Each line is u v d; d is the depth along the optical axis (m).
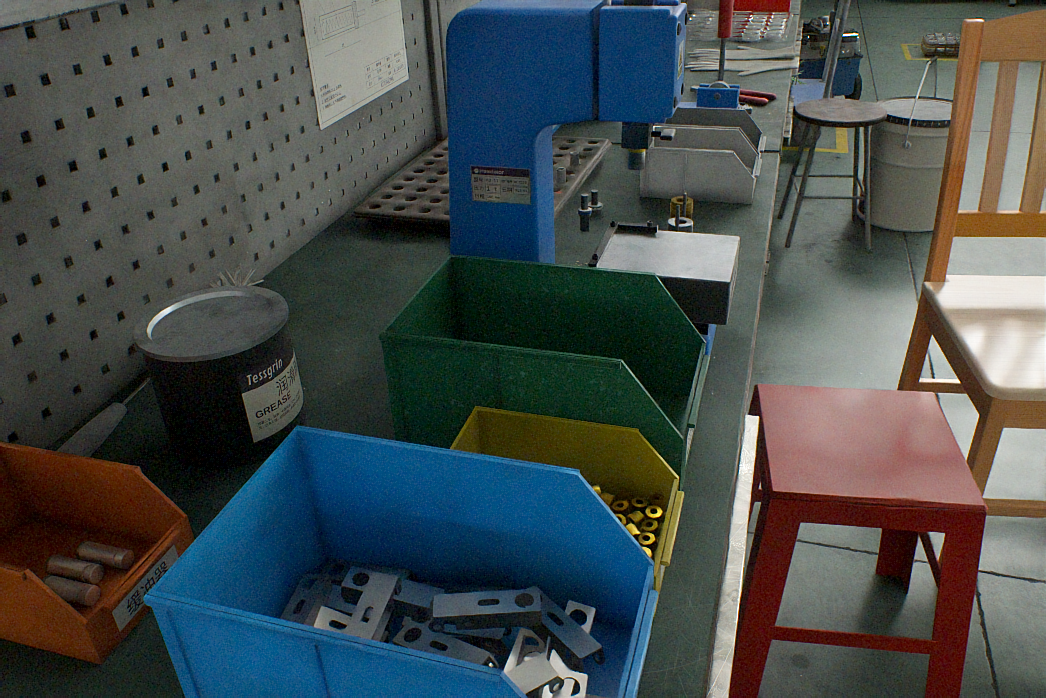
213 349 0.672
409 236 1.153
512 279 0.778
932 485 1.196
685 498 0.670
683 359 0.767
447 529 0.561
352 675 0.419
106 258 0.806
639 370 0.787
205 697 0.471
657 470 0.634
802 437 1.304
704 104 1.536
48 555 0.638
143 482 0.611
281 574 0.558
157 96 0.847
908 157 2.937
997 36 1.574
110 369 0.828
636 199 1.238
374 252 1.112
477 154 0.807
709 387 0.804
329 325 0.943
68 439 0.774
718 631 0.624
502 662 0.537
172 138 0.874
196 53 0.895
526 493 0.524
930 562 1.430
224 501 0.690
